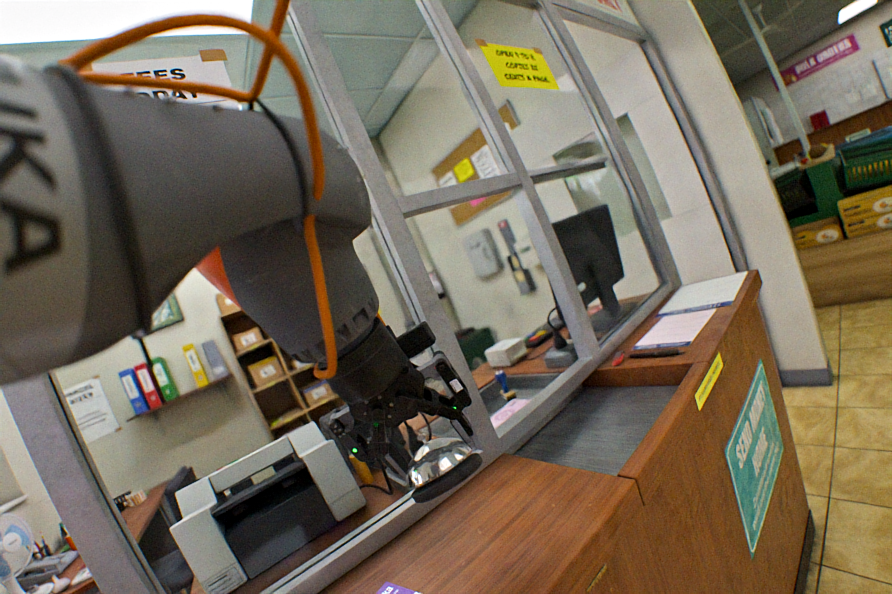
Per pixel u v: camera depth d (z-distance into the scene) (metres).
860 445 1.086
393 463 0.365
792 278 1.450
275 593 0.398
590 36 1.777
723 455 0.606
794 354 1.533
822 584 0.777
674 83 1.560
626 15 1.490
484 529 0.428
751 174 1.449
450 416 0.352
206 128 0.153
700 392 0.523
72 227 0.099
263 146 0.176
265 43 0.136
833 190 2.130
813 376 1.485
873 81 5.665
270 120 0.193
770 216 1.445
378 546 0.467
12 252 0.084
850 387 1.359
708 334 0.657
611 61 1.751
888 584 0.697
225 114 0.169
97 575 0.305
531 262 2.638
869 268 1.836
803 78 6.511
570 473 0.465
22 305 0.090
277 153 0.183
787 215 3.695
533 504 0.437
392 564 0.425
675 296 0.982
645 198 1.068
